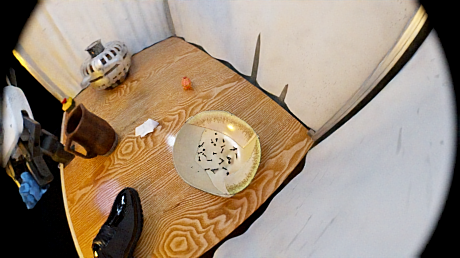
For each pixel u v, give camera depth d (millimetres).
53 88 405
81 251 194
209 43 592
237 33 433
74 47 391
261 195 335
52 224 586
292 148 401
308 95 365
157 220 295
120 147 397
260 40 399
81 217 257
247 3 317
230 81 545
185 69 593
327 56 248
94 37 456
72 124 267
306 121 433
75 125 280
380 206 51
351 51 197
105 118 460
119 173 352
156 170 365
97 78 428
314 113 386
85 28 380
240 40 448
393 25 94
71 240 584
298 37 290
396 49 101
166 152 393
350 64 216
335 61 241
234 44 489
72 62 436
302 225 128
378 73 153
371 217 53
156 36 746
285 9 251
